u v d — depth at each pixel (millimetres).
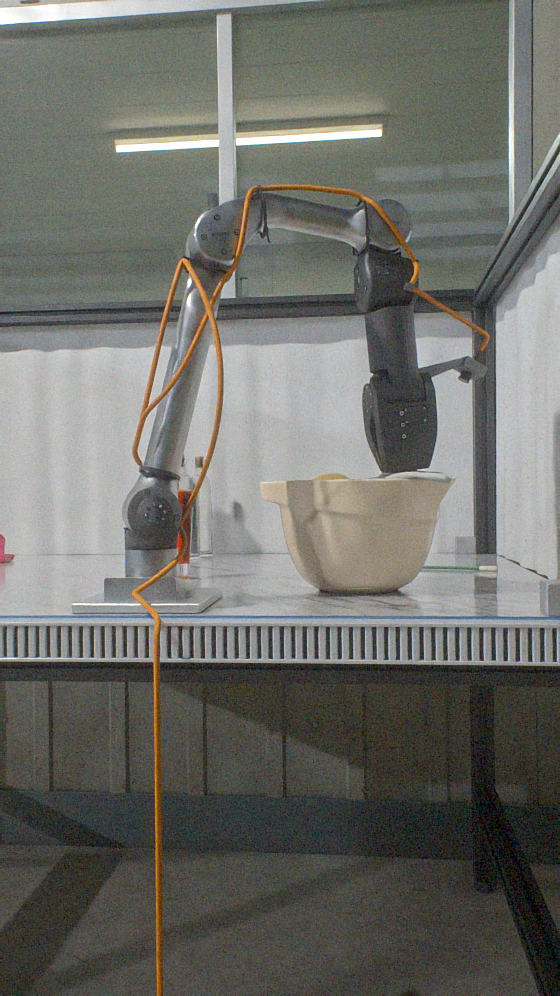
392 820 1939
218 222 1020
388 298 1089
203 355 1040
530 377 1427
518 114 1897
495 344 1792
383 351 1090
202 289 993
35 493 1920
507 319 1630
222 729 1991
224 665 963
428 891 1778
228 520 1882
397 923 1650
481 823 1657
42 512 1923
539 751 1908
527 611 947
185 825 1994
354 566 1083
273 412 1868
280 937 1603
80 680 971
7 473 1935
